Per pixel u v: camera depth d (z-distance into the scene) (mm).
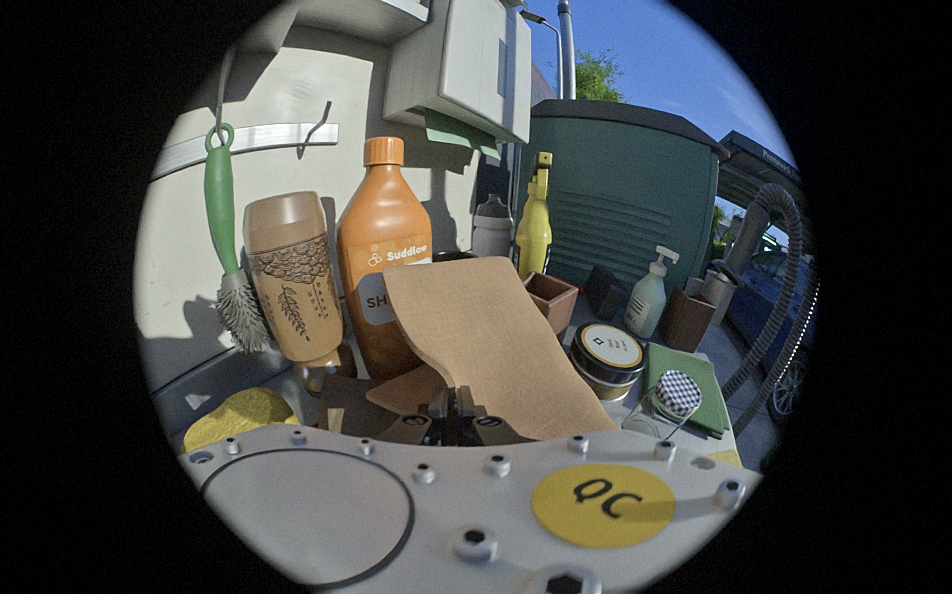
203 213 88
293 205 102
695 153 238
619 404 197
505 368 144
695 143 228
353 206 148
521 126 330
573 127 382
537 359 148
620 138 333
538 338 162
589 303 415
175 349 65
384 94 217
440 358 124
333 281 156
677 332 270
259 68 64
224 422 73
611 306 350
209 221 79
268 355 181
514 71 254
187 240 76
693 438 124
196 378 85
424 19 125
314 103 149
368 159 145
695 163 248
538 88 987
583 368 212
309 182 192
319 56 114
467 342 148
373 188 150
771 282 820
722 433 100
